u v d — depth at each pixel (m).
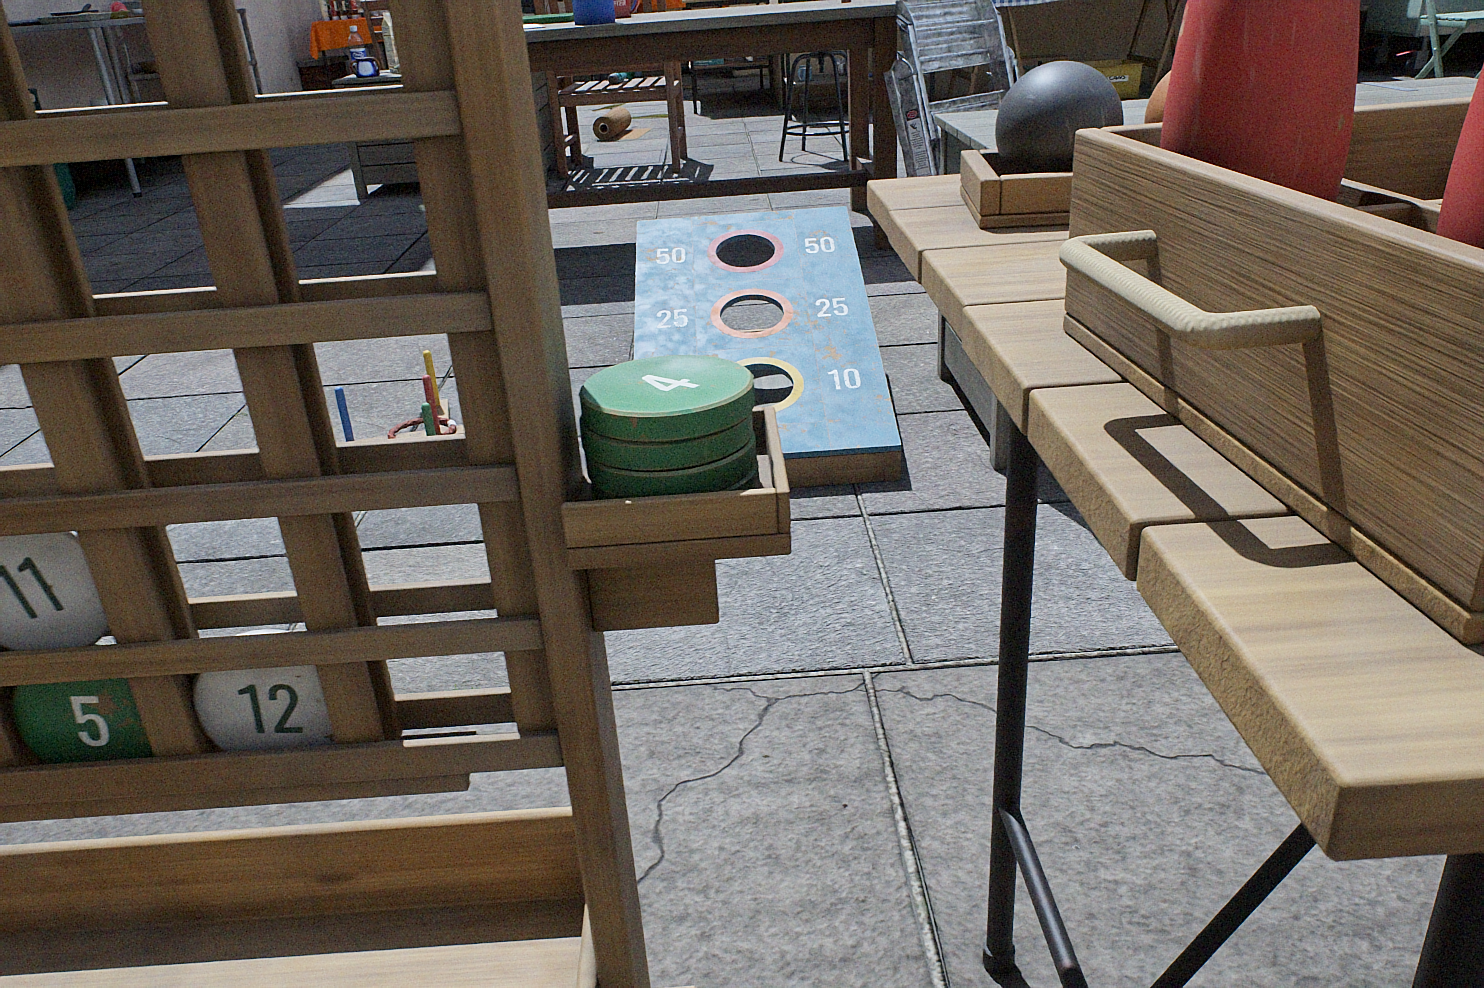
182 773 0.610
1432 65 5.577
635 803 1.335
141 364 3.123
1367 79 6.998
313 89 10.122
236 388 2.872
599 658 0.617
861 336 2.303
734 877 1.216
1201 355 0.368
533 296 0.495
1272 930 1.106
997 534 1.887
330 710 0.604
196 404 2.777
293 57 9.940
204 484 0.586
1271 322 0.300
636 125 7.322
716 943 1.134
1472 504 0.251
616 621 0.597
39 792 0.613
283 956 0.803
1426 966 0.361
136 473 0.574
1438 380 0.258
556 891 0.835
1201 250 0.361
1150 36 7.419
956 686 1.503
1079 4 7.326
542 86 5.538
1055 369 0.446
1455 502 0.256
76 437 0.534
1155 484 0.346
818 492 2.082
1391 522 0.280
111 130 0.469
